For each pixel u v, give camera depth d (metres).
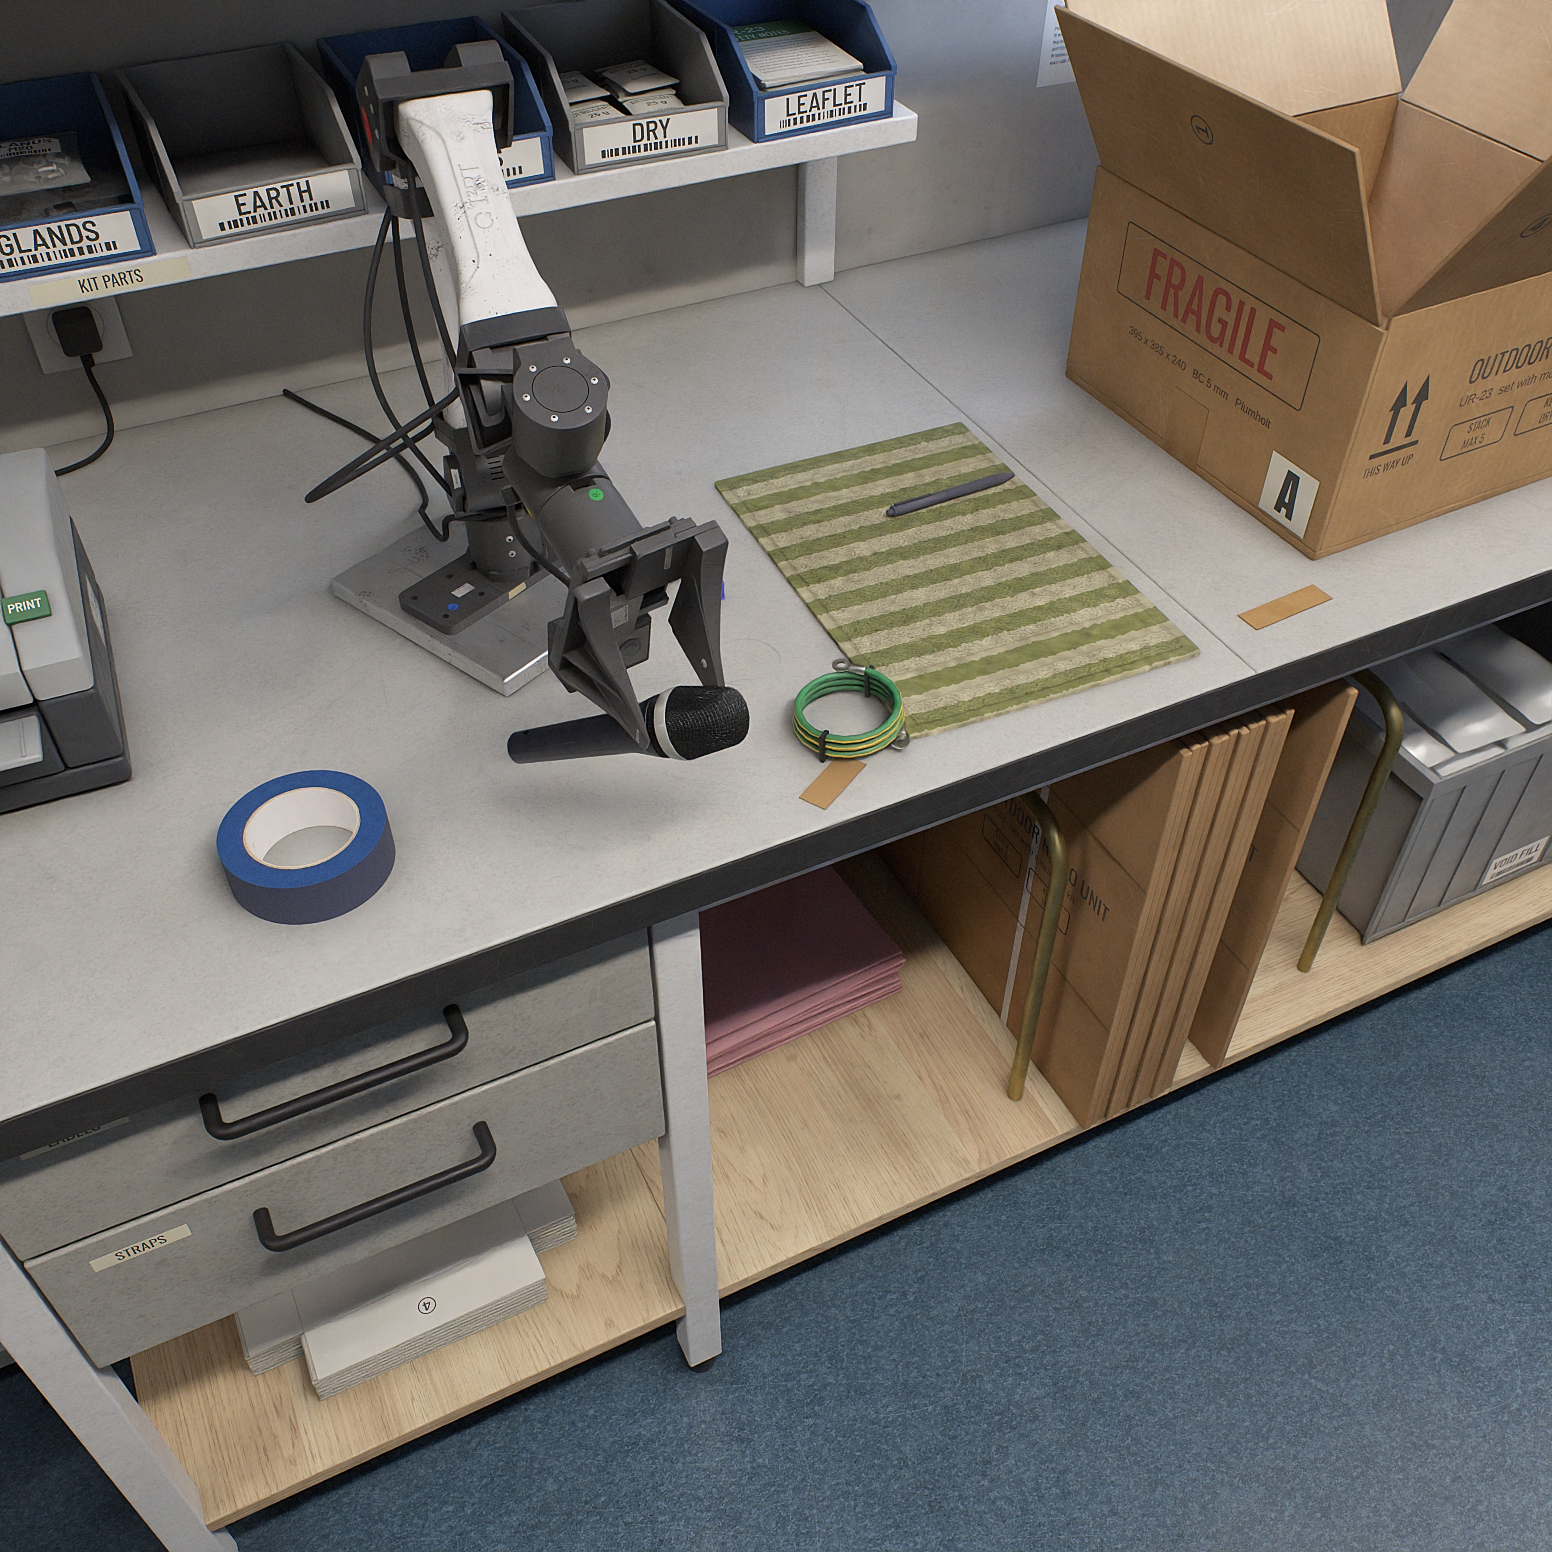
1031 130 1.759
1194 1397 1.677
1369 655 1.286
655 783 1.132
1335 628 1.272
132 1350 1.175
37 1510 1.587
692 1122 1.338
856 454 1.464
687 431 1.503
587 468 0.927
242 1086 1.037
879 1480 1.611
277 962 1.005
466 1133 1.191
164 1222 1.093
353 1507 1.590
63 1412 1.190
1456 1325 1.739
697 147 1.351
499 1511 1.587
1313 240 1.185
